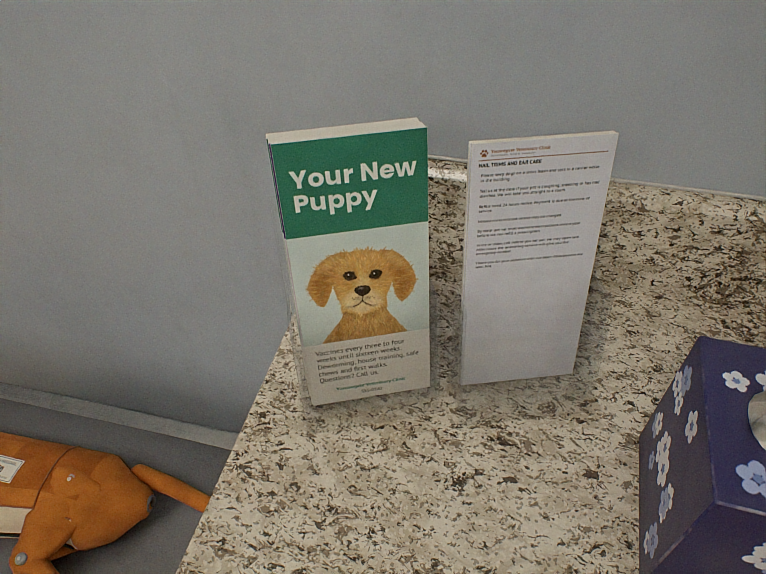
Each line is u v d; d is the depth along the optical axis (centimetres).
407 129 35.7
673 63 45.0
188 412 106.8
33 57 58.5
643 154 50.8
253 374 92.1
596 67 46.5
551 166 38.3
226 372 93.6
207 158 62.6
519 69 48.1
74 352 100.6
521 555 39.7
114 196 70.2
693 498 32.1
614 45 45.1
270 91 55.0
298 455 44.9
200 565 39.5
